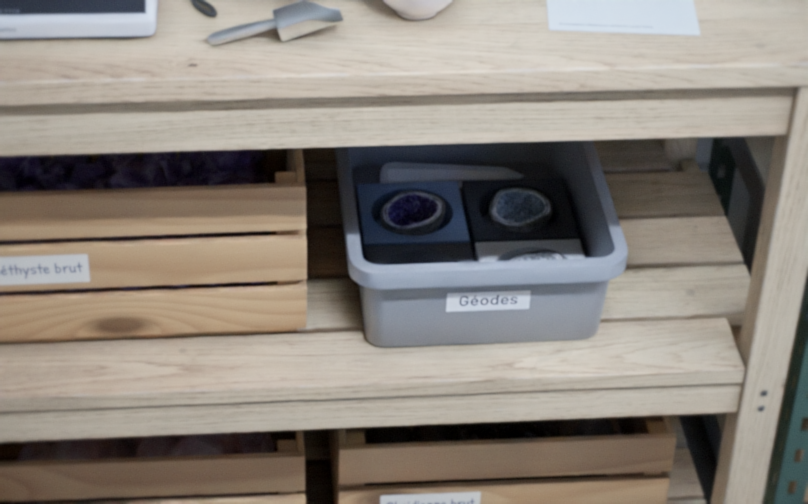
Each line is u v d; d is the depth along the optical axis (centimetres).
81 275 194.4
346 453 214.7
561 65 174.7
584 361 200.4
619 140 236.4
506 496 221.1
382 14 181.7
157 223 191.5
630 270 214.0
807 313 204.5
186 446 221.4
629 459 219.1
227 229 192.8
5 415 194.9
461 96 176.4
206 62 173.3
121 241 193.3
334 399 197.8
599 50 177.2
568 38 178.9
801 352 206.3
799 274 192.3
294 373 197.4
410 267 193.2
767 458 207.9
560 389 199.4
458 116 177.7
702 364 200.5
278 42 176.7
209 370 197.4
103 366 197.5
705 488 252.7
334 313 205.9
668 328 205.4
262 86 172.3
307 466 240.9
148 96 171.8
